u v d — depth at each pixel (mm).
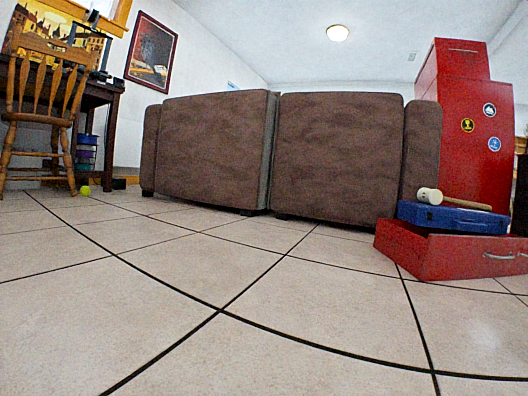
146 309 298
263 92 1012
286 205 1057
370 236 892
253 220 1031
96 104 1468
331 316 329
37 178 881
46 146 1308
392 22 1978
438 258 443
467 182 871
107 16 1528
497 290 365
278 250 646
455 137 888
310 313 337
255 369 215
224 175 1106
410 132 802
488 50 1703
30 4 891
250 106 1035
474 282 423
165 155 1261
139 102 2016
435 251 442
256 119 1027
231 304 348
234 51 3263
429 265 445
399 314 325
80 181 1593
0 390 97
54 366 153
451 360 200
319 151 973
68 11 1157
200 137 1156
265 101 1014
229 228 845
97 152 1714
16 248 371
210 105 1122
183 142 1199
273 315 327
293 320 316
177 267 461
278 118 1087
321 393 181
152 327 261
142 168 1351
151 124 1304
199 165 1167
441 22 1694
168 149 1248
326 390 185
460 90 851
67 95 965
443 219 596
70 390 135
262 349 249
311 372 212
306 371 214
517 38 1241
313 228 977
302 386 192
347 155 921
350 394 177
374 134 860
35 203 799
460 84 847
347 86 3827
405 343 250
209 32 2709
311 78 4006
